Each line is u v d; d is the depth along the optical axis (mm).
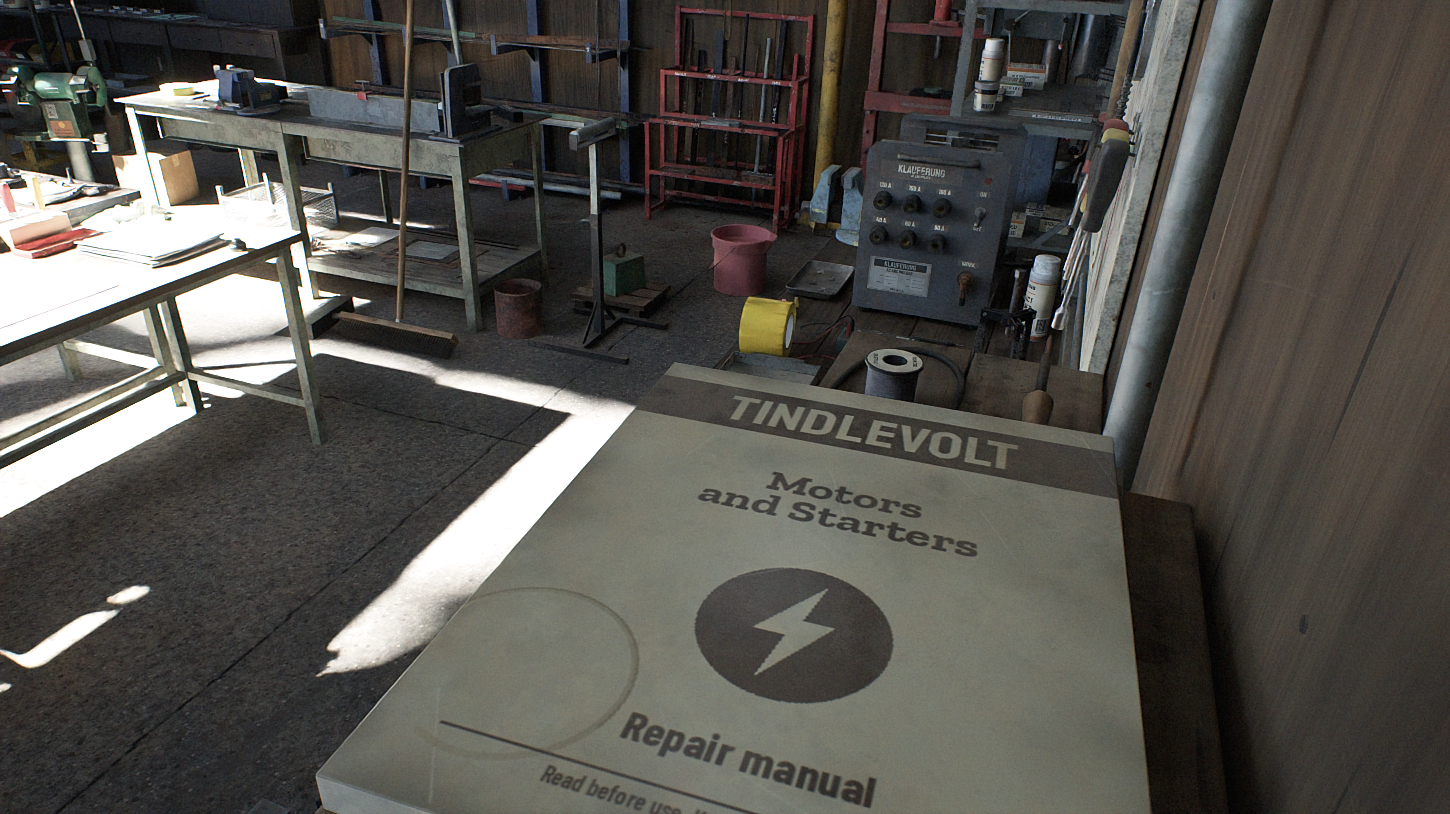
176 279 2696
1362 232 296
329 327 4369
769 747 263
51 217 2933
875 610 316
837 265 2612
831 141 5699
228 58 7314
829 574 333
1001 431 430
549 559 335
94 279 2656
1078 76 3642
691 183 6212
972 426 433
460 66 3947
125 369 3934
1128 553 398
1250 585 336
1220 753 304
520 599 315
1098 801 251
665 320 4593
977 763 261
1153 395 485
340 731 2272
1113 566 342
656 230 5862
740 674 288
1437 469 210
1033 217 3192
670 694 280
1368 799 210
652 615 310
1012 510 373
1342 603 248
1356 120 327
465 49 6545
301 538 2946
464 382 3933
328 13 6815
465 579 2795
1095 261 1449
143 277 2699
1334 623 251
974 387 1029
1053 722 275
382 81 6820
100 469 3255
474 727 266
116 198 3223
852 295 2356
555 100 6469
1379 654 220
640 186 6255
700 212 6240
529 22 6202
